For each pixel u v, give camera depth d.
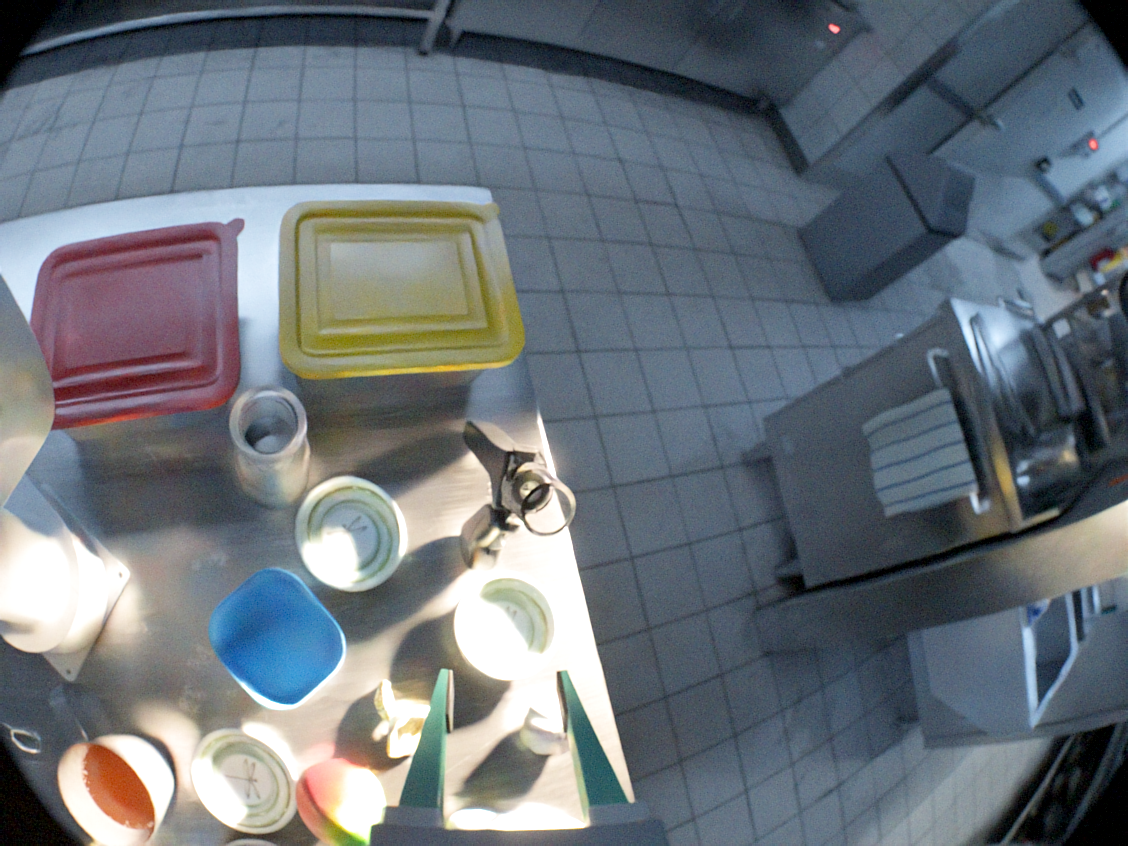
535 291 1.788
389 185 0.644
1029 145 2.436
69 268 0.368
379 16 1.986
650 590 1.592
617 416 1.748
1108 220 4.005
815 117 2.579
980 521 1.110
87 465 0.403
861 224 2.212
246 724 0.395
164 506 0.429
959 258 3.515
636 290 1.958
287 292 0.454
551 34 2.017
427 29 1.861
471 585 0.506
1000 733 0.969
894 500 1.286
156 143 1.400
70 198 1.213
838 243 2.339
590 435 1.688
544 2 1.848
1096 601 0.927
